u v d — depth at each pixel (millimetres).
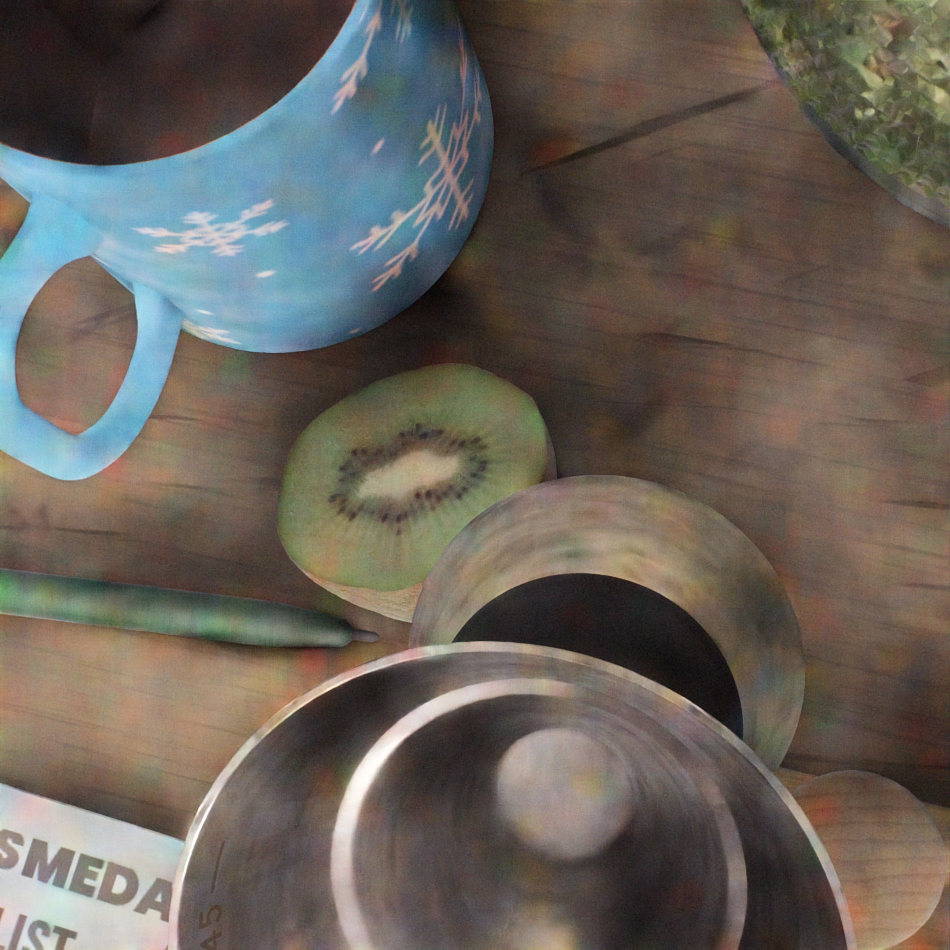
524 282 458
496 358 456
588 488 237
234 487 460
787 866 172
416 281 450
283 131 349
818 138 454
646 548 228
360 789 189
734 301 450
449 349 458
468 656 166
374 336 461
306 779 181
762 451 443
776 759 241
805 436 442
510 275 459
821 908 167
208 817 170
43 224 368
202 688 453
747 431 445
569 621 216
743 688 224
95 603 450
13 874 446
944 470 437
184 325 455
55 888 444
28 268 366
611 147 461
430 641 236
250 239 385
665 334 451
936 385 440
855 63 369
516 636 217
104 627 459
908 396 441
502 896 204
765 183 454
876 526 437
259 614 444
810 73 380
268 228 382
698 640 220
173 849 441
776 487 441
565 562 225
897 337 443
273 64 470
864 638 433
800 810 161
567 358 454
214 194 360
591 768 206
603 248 457
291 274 409
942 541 434
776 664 233
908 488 437
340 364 461
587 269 457
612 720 187
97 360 471
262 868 181
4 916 444
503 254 460
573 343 454
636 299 454
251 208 371
